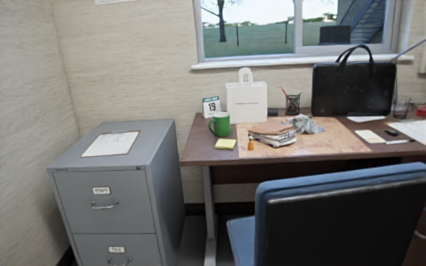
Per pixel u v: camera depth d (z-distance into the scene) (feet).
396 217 2.134
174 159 5.581
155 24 5.127
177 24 5.110
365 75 4.497
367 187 1.993
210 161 3.647
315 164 5.388
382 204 2.056
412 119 4.360
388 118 4.618
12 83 4.052
